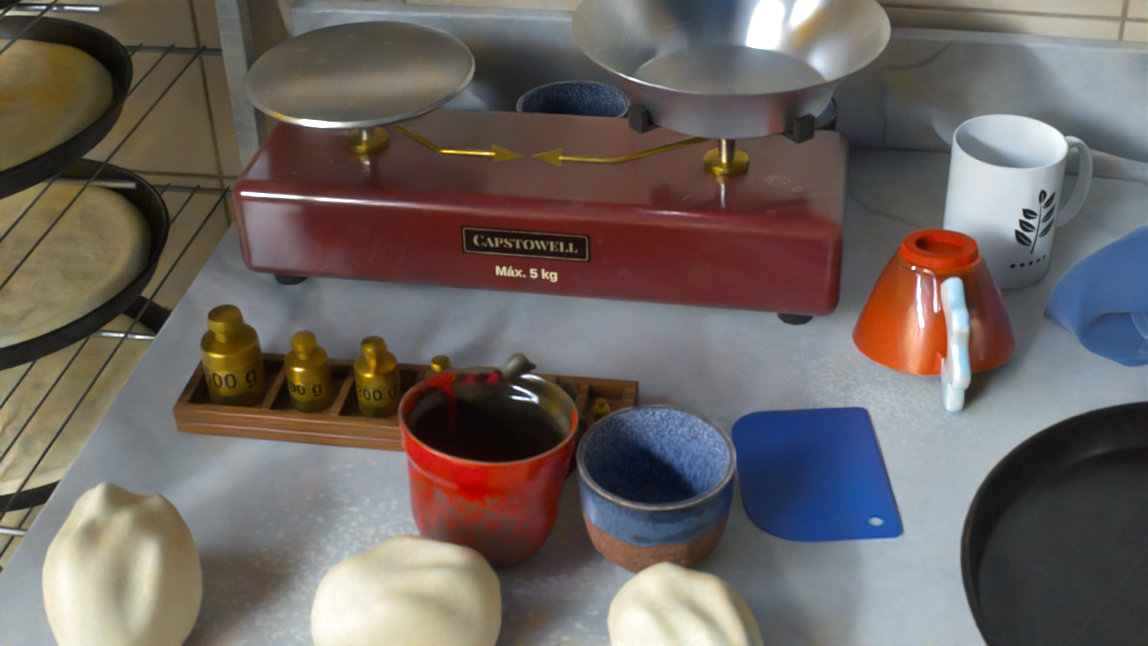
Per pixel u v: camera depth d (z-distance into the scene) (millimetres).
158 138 1433
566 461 841
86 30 1307
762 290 1033
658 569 783
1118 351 1009
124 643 776
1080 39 1186
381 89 1053
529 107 1210
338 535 903
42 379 1392
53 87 1246
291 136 1123
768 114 960
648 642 755
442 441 894
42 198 1379
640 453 892
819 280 1021
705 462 878
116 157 1455
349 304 1100
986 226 1063
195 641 837
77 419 1342
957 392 961
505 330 1067
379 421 957
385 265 1080
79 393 1374
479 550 842
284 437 972
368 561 786
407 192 1052
